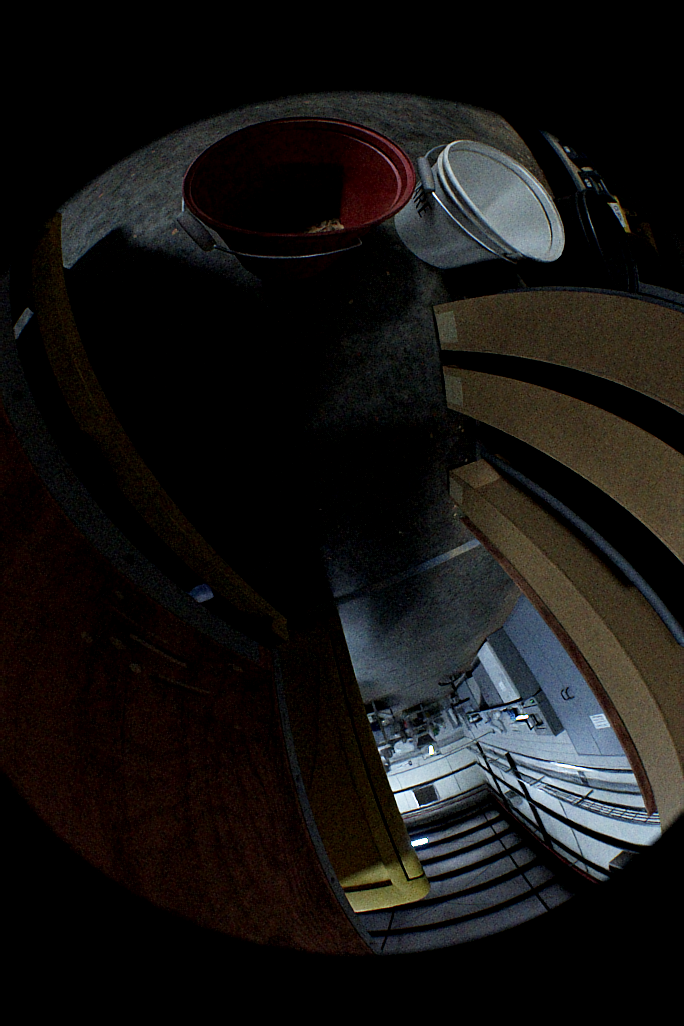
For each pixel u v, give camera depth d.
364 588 0.965
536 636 1.639
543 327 0.190
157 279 0.195
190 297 0.258
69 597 0.126
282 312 0.347
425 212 0.160
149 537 0.549
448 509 0.821
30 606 0.070
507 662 2.026
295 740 0.608
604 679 0.225
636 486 0.159
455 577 1.143
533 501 0.616
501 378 0.323
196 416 0.423
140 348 0.278
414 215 0.182
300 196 0.151
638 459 0.145
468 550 1.026
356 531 0.762
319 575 0.842
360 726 0.635
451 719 9.744
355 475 0.638
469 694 3.736
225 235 0.109
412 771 8.489
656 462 0.120
